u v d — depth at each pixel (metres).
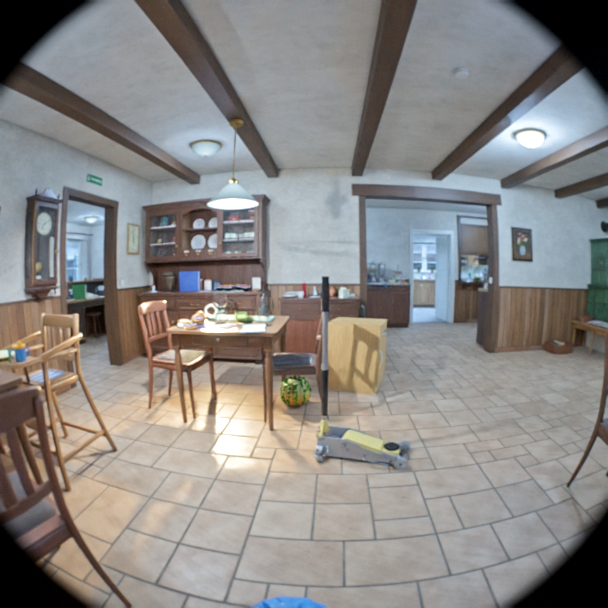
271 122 2.719
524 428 1.934
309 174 4.197
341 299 3.867
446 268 7.139
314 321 3.943
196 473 1.665
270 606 0.628
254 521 1.286
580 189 3.161
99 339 5.205
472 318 6.929
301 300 3.910
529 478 1.339
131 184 3.841
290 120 2.685
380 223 6.926
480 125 2.355
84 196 2.894
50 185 2.347
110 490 1.354
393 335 5.759
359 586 0.865
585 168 2.638
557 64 1.056
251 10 1.163
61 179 2.491
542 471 1.362
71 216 5.937
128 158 3.244
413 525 1.196
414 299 9.911
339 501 1.446
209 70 1.585
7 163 1.724
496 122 2.053
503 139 2.566
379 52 1.409
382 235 6.949
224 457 1.875
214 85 1.782
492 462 1.603
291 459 1.881
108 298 3.629
